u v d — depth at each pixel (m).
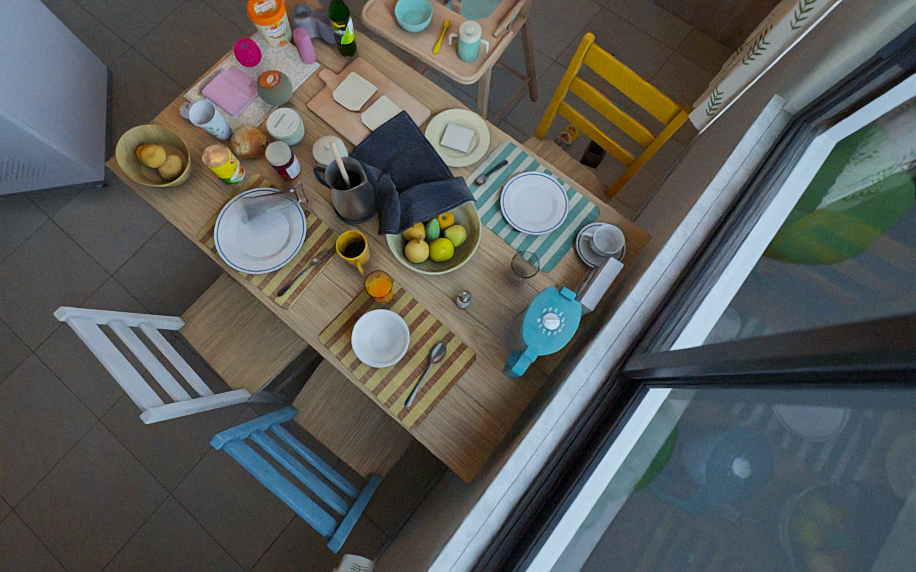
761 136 1.069
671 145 2.124
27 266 1.997
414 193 1.150
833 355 0.430
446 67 1.333
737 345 0.587
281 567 1.686
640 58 2.250
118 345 1.905
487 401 1.112
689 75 2.223
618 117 1.328
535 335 0.892
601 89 2.206
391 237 1.157
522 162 1.275
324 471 1.172
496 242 1.218
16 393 1.857
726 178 1.041
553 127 2.154
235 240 1.215
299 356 1.886
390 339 1.143
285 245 1.207
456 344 1.146
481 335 1.154
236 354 1.439
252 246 1.212
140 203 2.071
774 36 0.854
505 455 1.084
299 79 1.350
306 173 1.275
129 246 2.017
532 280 1.190
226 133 1.282
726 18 2.160
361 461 1.354
